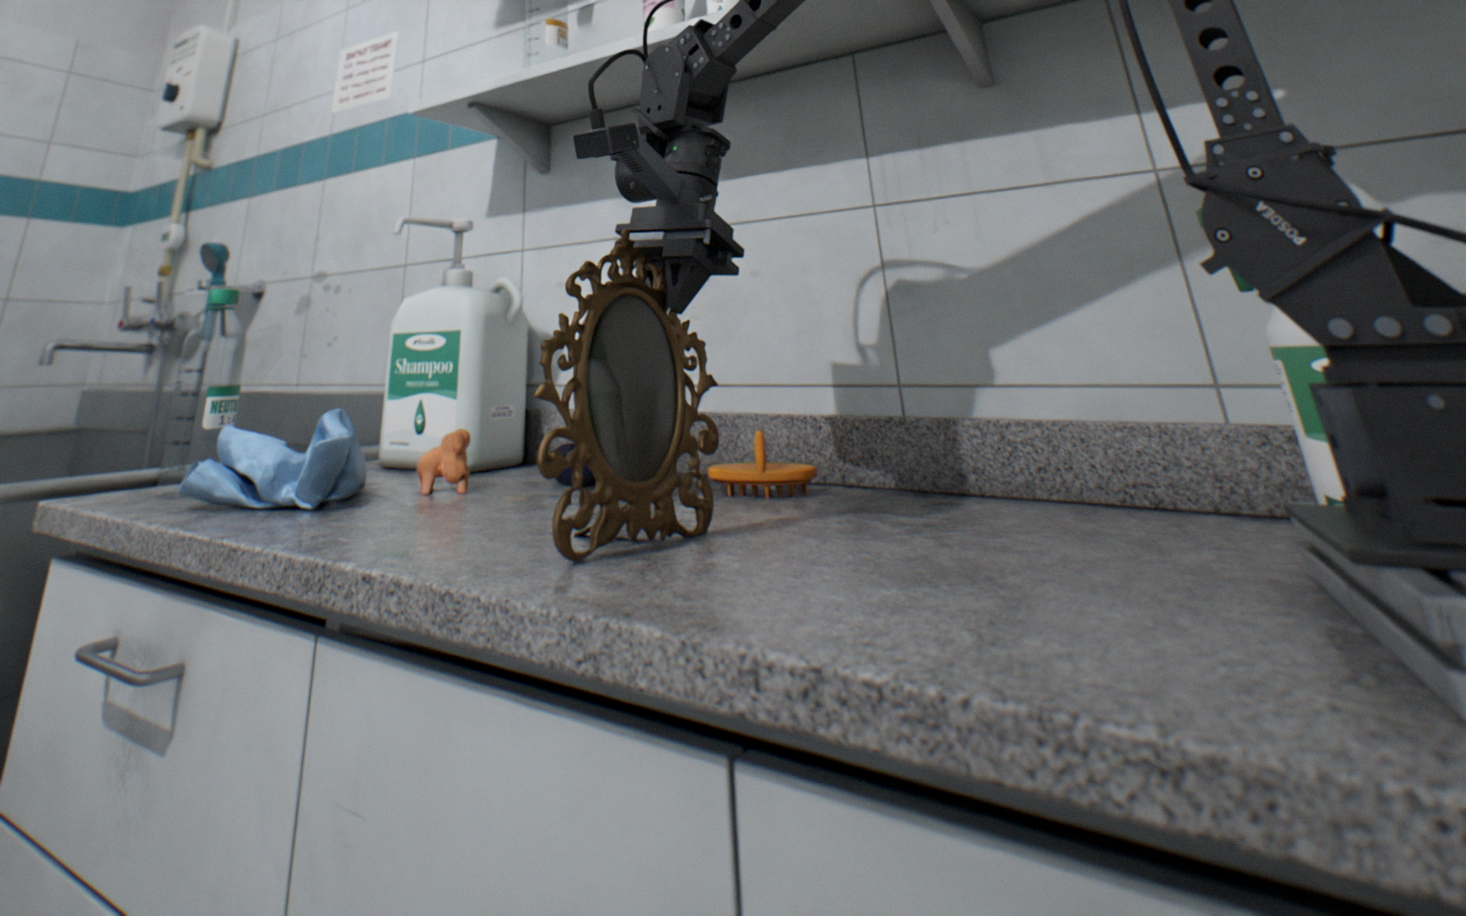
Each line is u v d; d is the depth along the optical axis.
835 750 0.399
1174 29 0.858
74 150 2.229
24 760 0.796
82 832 0.707
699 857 0.405
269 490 0.811
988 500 0.792
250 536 0.691
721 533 0.667
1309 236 0.446
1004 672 0.365
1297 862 0.274
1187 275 0.787
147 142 2.352
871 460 0.885
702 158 0.791
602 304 0.674
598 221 1.249
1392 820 0.264
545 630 0.472
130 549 0.760
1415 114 0.724
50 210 2.148
